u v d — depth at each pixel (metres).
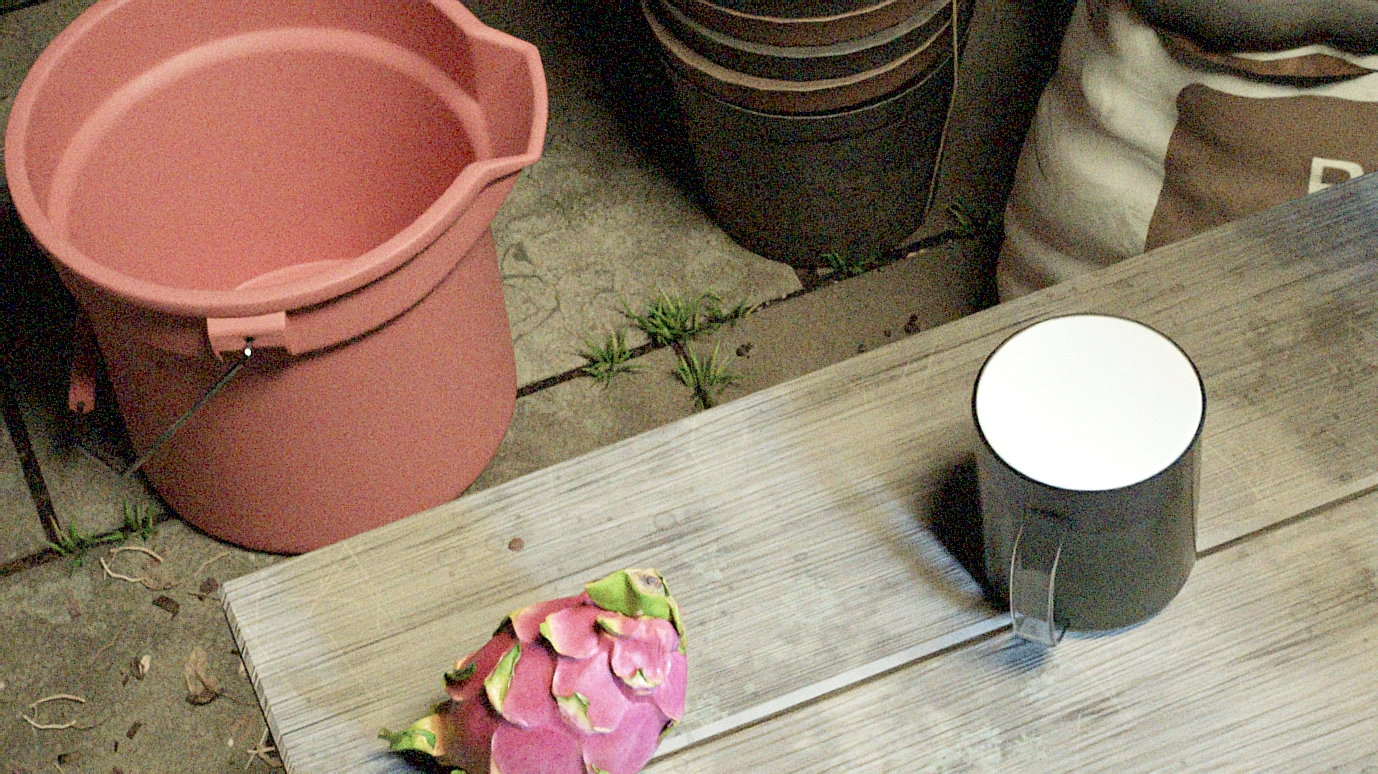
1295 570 1.301
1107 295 1.397
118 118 2.291
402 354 2.193
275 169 2.408
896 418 1.364
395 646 1.312
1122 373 1.246
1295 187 2.021
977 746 1.261
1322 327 1.377
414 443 2.261
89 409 2.284
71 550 2.351
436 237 2.111
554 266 2.478
